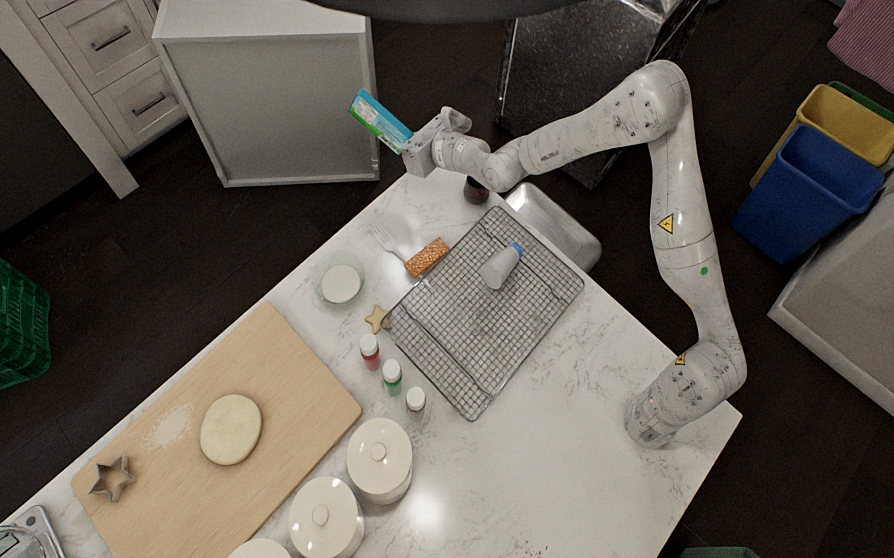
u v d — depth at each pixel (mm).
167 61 1886
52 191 2250
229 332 1188
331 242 1299
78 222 2366
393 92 2776
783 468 2006
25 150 2075
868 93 2896
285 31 1842
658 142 803
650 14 1770
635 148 2669
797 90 2891
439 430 1110
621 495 1066
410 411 1052
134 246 2323
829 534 1912
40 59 1858
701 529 1902
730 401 2112
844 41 1814
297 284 1246
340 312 1219
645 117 721
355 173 2497
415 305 1233
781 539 1898
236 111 2125
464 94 2787
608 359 1192
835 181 2200
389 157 2586
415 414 1057
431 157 1115
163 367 2090
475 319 1223
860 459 2033
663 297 2305
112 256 2298
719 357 845
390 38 2955
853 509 1953
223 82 2003
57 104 1984
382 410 1124
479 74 2857
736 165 2645
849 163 2125
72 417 1995
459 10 157
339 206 2451
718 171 2624
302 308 1220
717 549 1106
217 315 2195
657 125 719
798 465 2013
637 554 1020
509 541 1023
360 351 1180
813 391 2143
